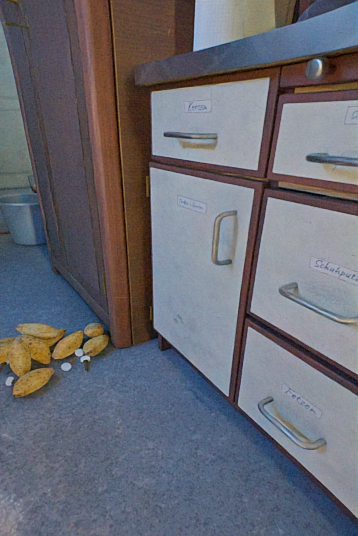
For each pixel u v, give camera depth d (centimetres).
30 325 96.6
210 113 53.8
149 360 96.5
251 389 64.0
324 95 38.3
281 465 67.9
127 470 66.6
